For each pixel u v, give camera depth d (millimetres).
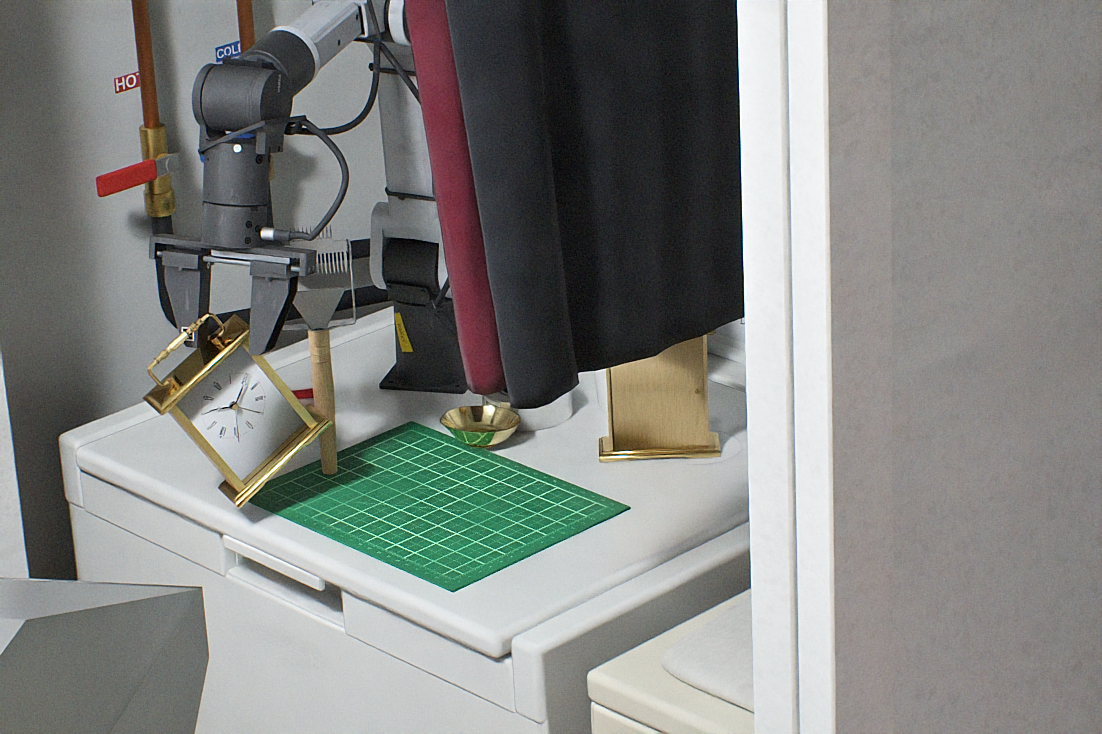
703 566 2731
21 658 1946
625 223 2456
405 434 3008
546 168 2379
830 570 1598
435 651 2706
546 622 2643
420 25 2337
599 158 2420
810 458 1585
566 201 2428
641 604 2680
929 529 1656
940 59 1552
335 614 2824
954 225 1592
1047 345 1667
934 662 1677
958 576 1678
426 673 2729
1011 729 1732
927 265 1596
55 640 2005
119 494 3008
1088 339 1683
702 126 2486
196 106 2718
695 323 2540
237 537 2862
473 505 2853
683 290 2521
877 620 1630
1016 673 1724
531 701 2627
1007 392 1665
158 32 3151
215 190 2719
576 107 2396
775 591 1636
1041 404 1676
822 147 1510
